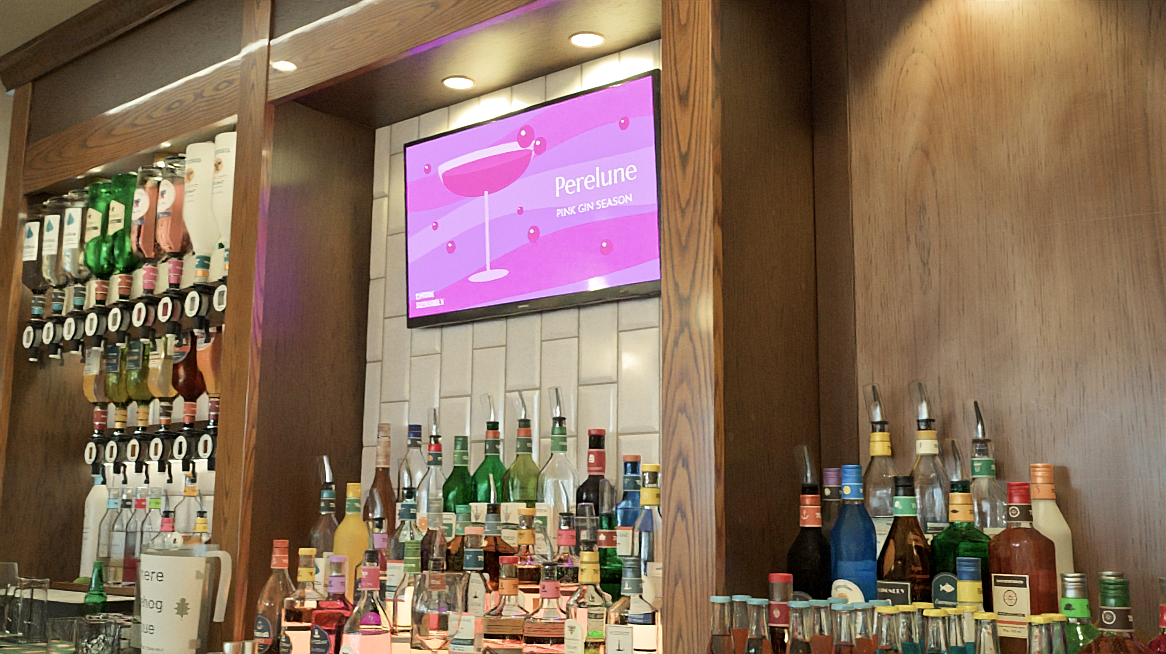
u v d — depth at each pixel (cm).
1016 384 175.7
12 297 336.3
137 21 306.8
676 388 177.1
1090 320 169.9
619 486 222.6
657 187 218.7
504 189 244.9
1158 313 164.0
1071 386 170.4
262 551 250.7
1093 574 165.0
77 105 326.5
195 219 277.7
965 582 155.1
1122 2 173.0
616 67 237.7
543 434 237.2
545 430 236.7
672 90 185.5
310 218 269.3
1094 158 172.6
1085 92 174.8
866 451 190.2
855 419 192.0
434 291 257.0
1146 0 170.8
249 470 249.9
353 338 275.5
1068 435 169.7
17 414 334.3
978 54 186.7
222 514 251.4
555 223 234.8
